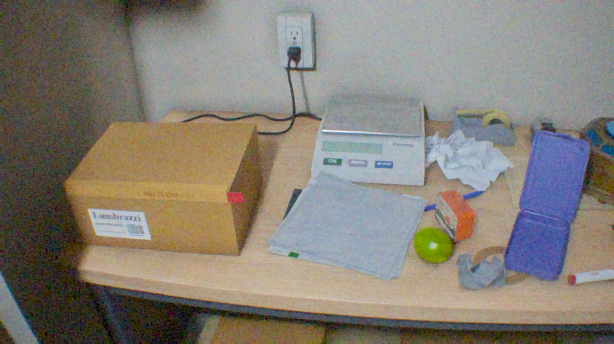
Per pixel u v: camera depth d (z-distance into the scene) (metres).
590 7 1.049
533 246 0.871
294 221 0.952
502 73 1.176
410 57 1.193
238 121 1.291
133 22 1.239
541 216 0.913
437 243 0.824
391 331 1.580
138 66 1.306
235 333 1.423
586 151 0.867
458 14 1.118
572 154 0.880
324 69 1.241
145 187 0.824
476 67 1.179
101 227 0.886
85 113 1.090
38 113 0.918
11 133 0.840
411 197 1.006
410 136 1.086
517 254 0.857
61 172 1.011
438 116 1.263
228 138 0.950
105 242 0.906
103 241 0.905
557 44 1.112
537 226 0.916
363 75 1.235
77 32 1.023
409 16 1.140
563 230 0.900
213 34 1.231
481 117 1.246
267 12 1.183
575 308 0.748
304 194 1.022
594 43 1.092
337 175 1.049
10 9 0.795
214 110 1.346
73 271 0.869
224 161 0.885
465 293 0.796
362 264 0.858
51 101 0.958
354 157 1.058
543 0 1.064
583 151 0.870
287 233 0.926
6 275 0.833
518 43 1.129
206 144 0.935
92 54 1.094
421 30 1.153
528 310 0.758
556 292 0.781
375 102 1.198
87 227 0.891
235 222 0.856
